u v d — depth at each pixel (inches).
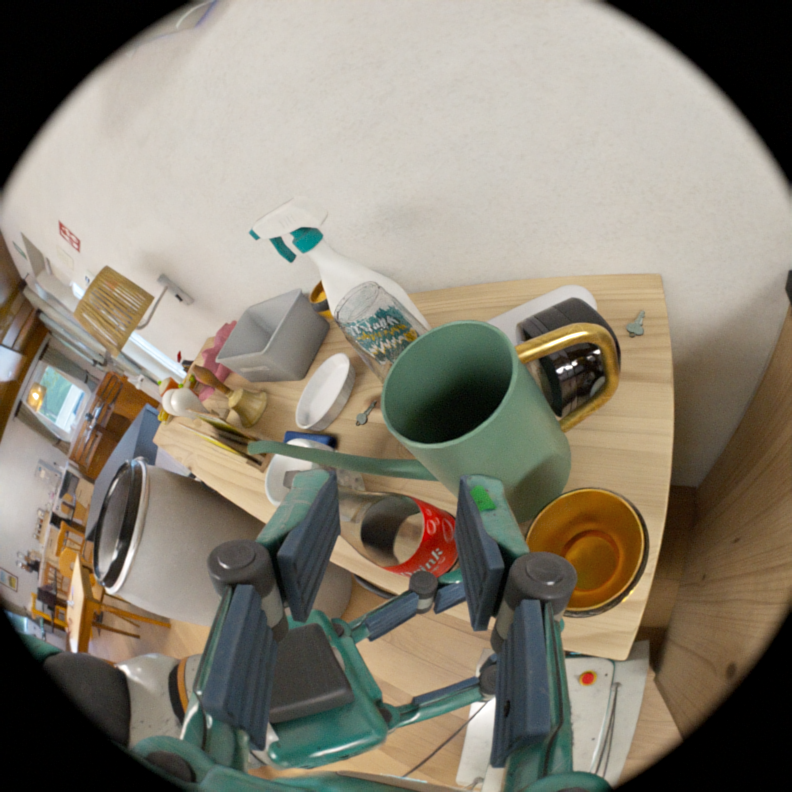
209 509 35.24
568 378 10.36
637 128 7.86
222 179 17.66
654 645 24.86
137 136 14.14
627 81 6.27
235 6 6.14
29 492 133.25
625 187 10.53
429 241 18.31
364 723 3.39
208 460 26.89
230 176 17.31
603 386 9.93
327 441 18.76
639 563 5.76
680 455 27.25
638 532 7.10
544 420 9.20
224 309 35.47
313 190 17.20
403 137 12.69
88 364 177.11
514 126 10.43
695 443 24.27
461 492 4.03
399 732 33.50
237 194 18.76
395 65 9.27
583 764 15.43
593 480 11.08
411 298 22.51
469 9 6.03
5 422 119.05
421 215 16.78
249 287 29.43
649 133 7.73
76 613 49.88
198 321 41.58
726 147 5.81
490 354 10.63
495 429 7.71
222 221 21.70
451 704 4.22
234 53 8.96
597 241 13.77
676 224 10.52
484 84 9.11
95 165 16.79
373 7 6.65
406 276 21.71
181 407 25.36
